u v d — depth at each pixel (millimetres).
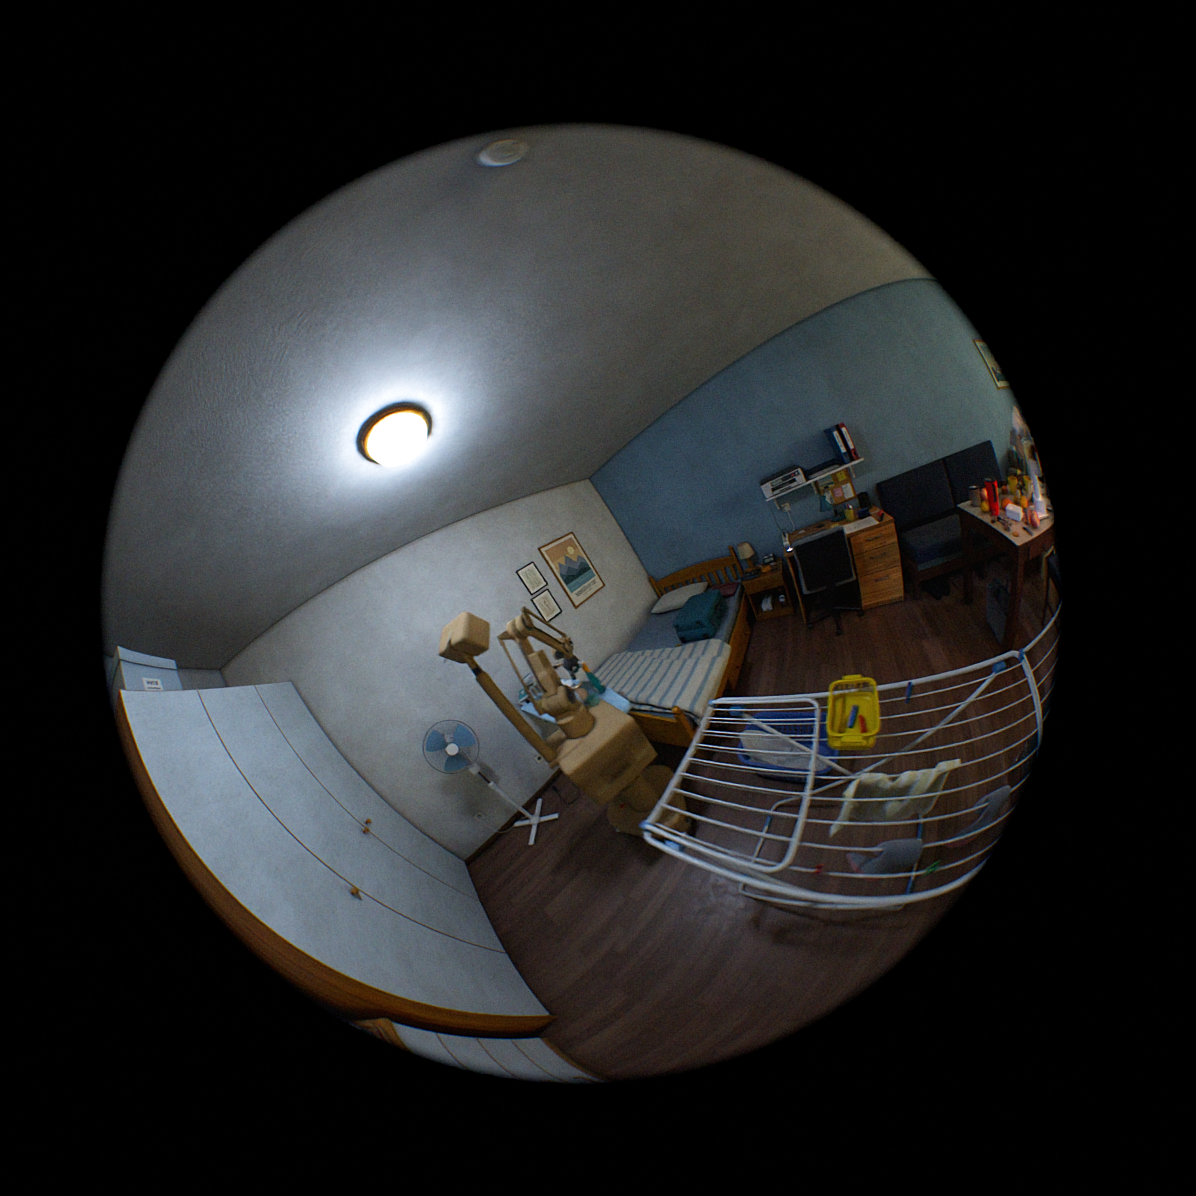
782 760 961
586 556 2811
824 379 954
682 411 1982
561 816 1524
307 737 810
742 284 466
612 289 499
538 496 2615
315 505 681
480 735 1733
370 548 1349
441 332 432
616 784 887
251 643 799
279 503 496
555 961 439
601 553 2980
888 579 1043
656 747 1743
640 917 602
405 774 1307
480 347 580
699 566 2799
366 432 598
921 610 788
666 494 2643
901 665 748
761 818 790
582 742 950
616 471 2879
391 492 1049
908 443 673
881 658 915
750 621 2413
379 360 388
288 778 469
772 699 610
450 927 477
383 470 863
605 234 234
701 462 2182
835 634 1401
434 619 1747
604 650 2670
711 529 2513
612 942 504
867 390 726
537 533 2500
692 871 737
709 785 1176
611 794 874
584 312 596
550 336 676
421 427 732
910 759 385
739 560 2466
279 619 977
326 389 336
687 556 2894
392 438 656
